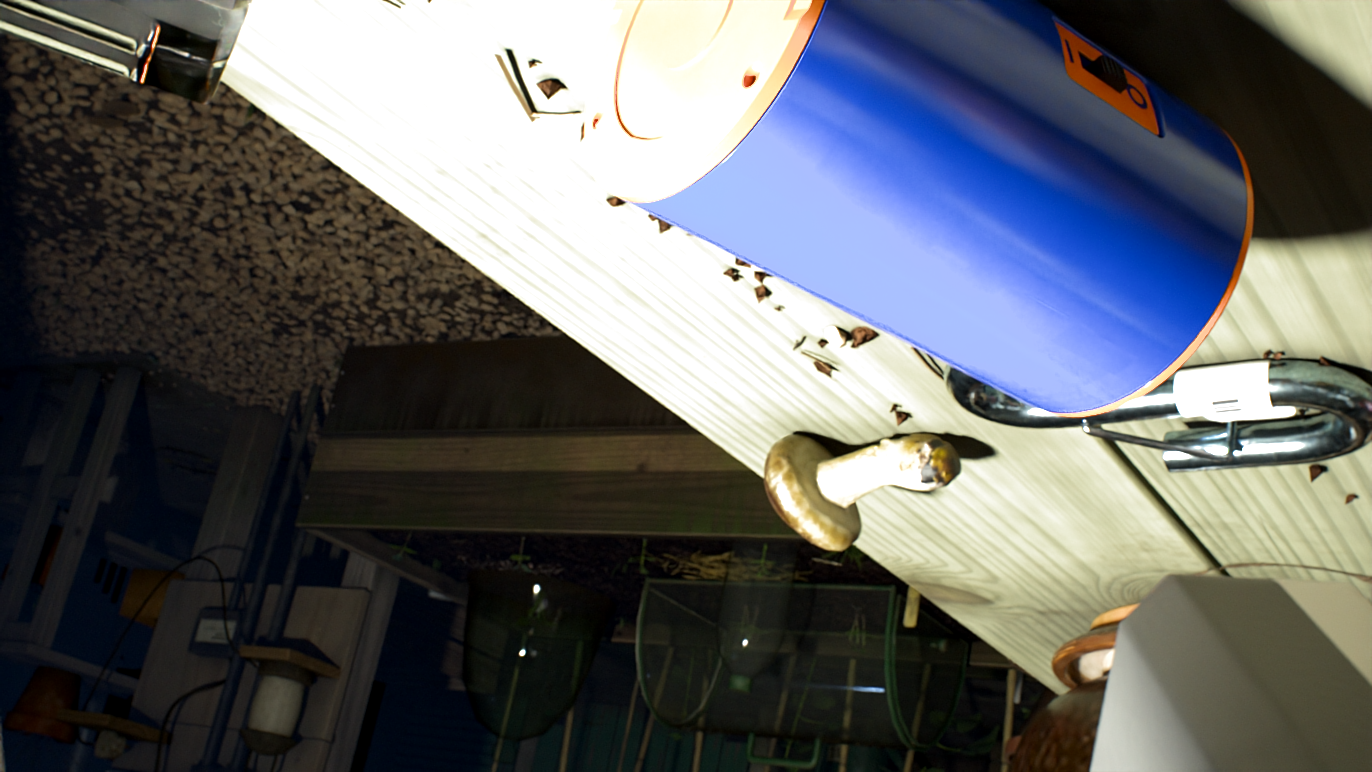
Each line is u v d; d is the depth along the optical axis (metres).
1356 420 0.402
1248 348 0.403
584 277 0.440
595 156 0.271
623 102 0.269
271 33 0.352
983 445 0.500
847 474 0.501
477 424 2.637
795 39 0.234
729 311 0.442
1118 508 0.529
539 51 0.338
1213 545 0.545
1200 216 0.277
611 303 0.453
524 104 0.356
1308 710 0.055
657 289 0.438
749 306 0.437
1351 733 0.054
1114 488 0.513
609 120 0.270
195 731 2.978
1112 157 0.266
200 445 3.654
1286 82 0.299
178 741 2.989
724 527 2.323
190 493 4.088
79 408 3.244
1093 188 0.264
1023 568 0.610
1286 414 0.418
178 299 2.844
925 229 0.256
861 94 0.241
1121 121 0.268
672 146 0.249
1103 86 0.270
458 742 5.744
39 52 2.084
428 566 2.990
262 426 3.275
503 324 2.640
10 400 3.358
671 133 0.251
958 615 0.690
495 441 2.604
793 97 0.237
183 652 3.075
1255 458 0.431
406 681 4.252
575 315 0.466
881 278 0.264
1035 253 0.264
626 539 2.593
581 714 5.535
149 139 2.264
